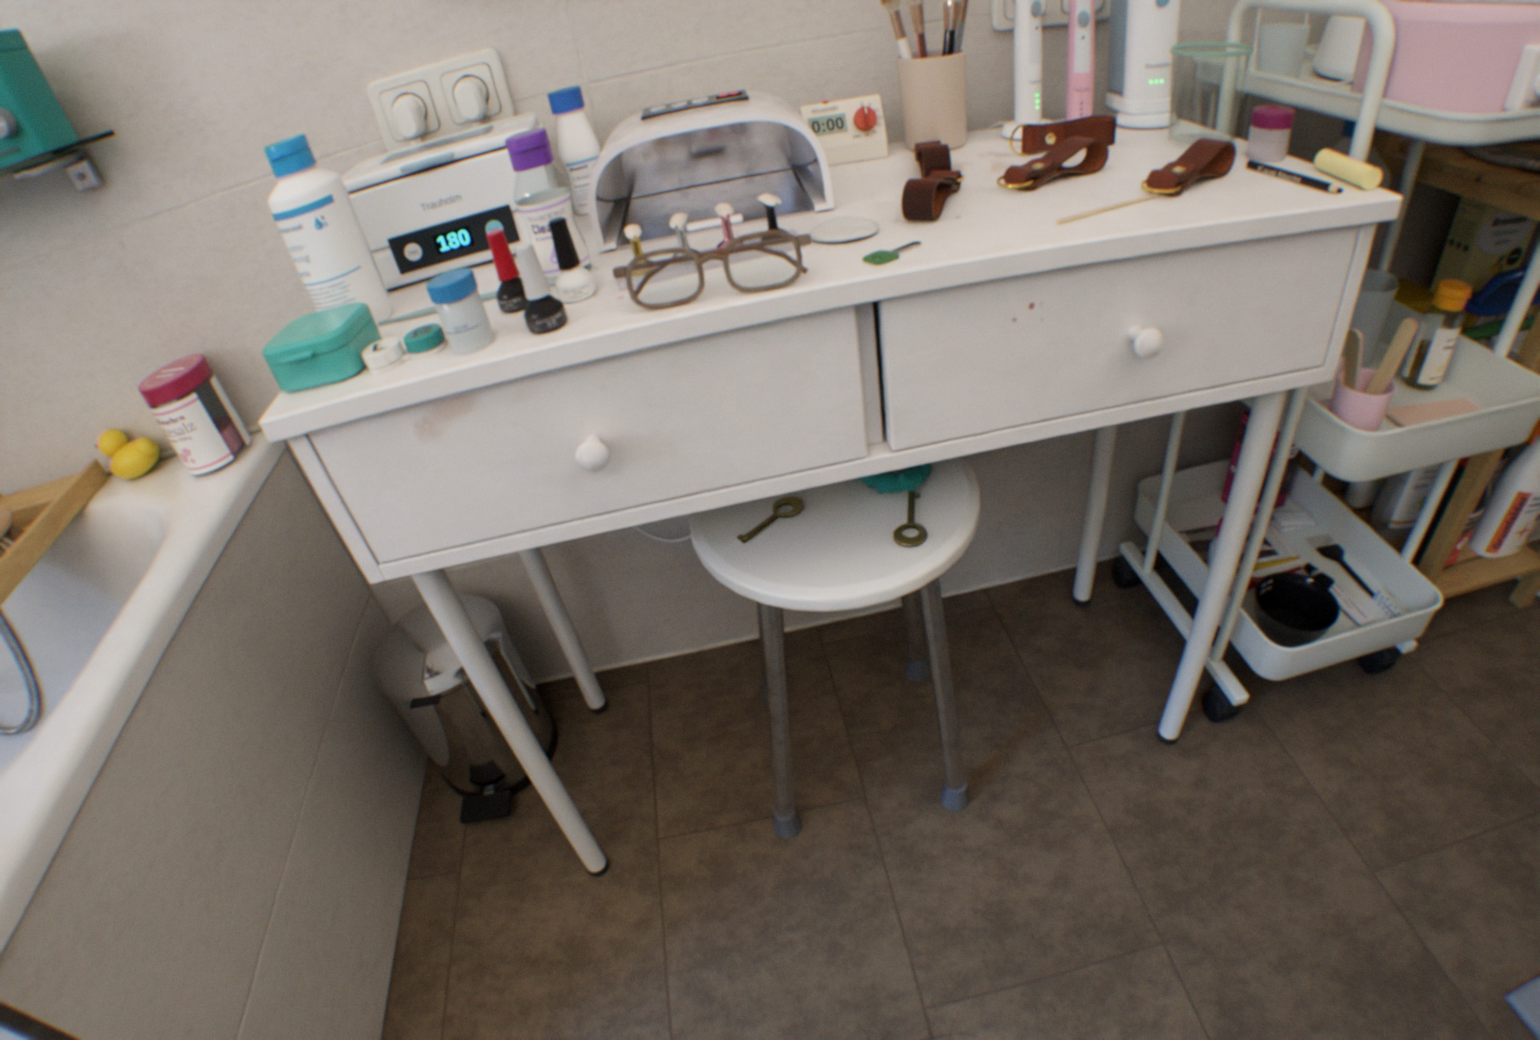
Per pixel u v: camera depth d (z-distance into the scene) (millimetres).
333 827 914
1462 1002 693
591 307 566
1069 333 581
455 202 662
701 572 1232
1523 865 780
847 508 819
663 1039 847
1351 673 1043
